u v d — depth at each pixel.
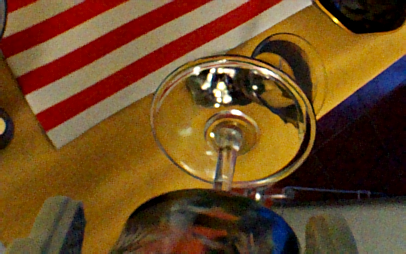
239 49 0.659
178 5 0.622
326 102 0.717
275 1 0.699
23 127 0.501
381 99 1.987
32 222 0.487
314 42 0.725
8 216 0.475
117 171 0.548
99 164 0.539
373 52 0.780
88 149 0.535
